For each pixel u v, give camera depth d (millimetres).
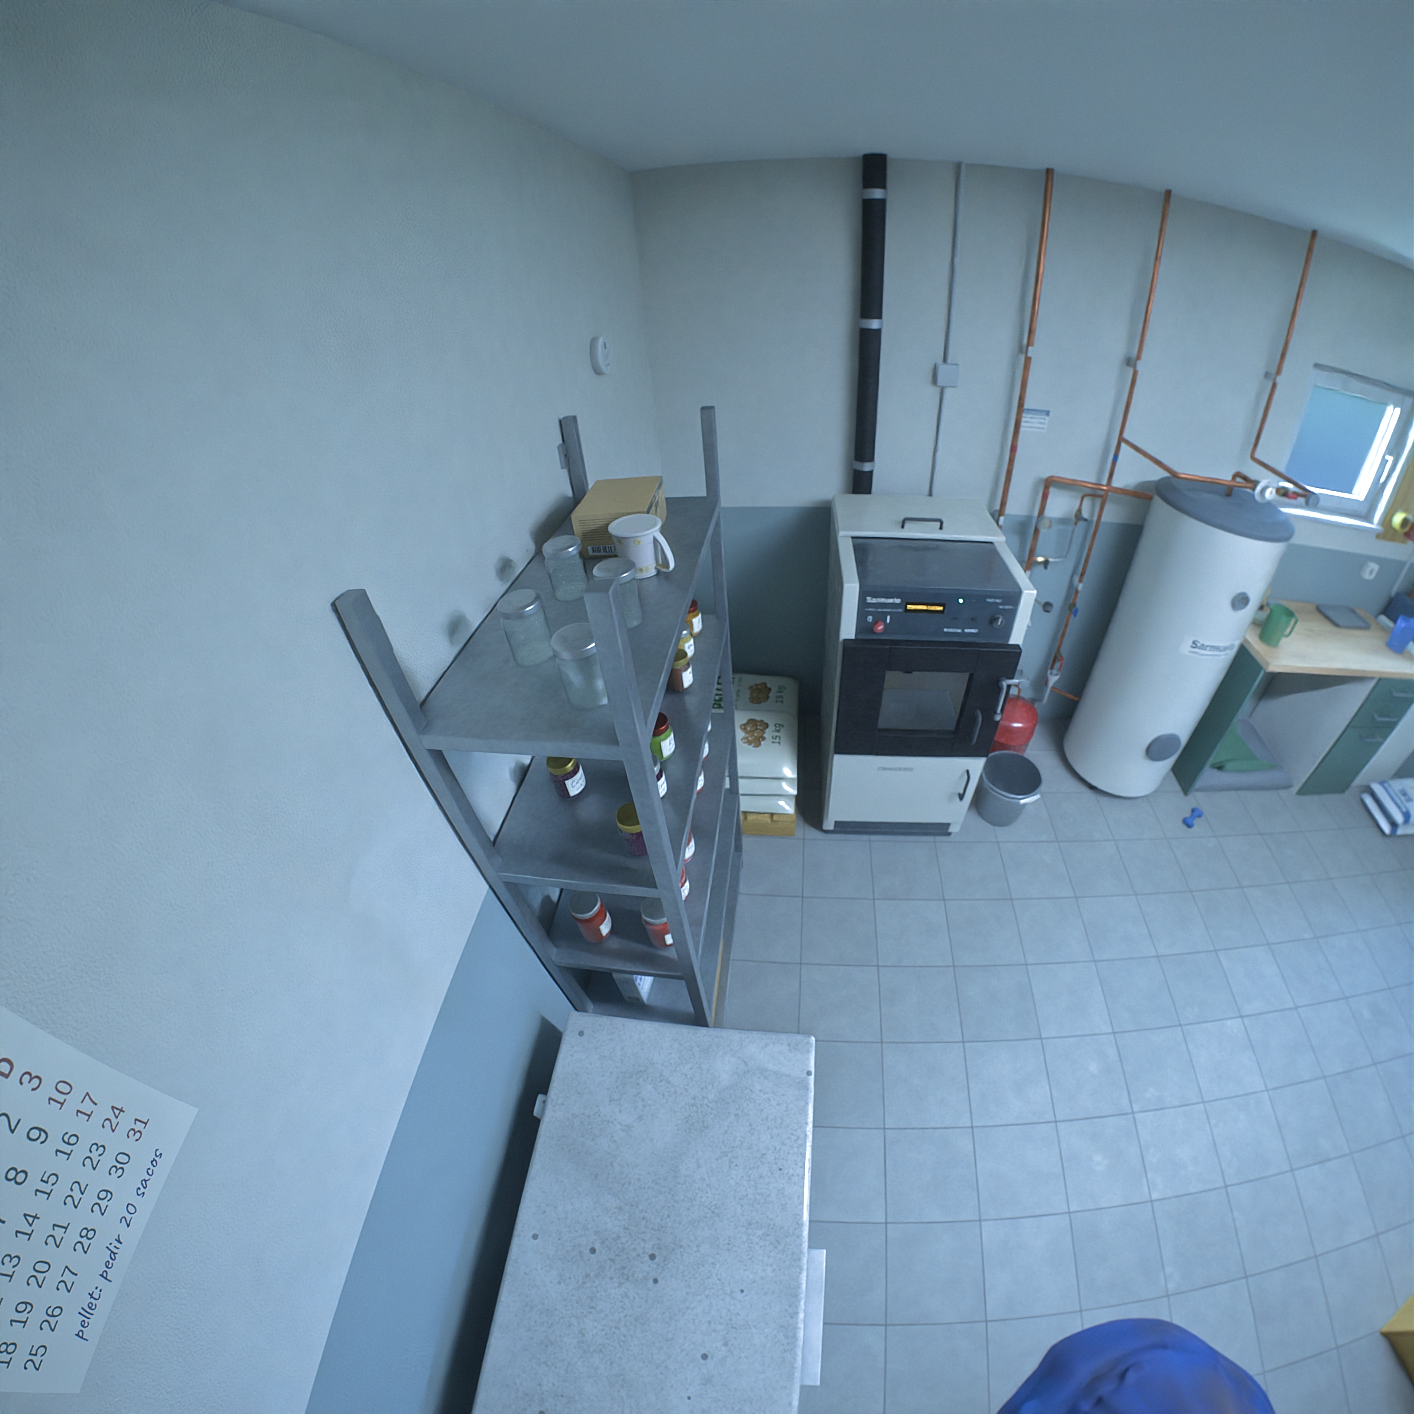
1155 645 2033
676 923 1052
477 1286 829
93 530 333
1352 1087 1334
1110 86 674
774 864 2447
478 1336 789
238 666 506
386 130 568
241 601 505
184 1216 342
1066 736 2743
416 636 831
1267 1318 896
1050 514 2289
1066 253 1624
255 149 391
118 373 328
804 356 2015
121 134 254
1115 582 2446
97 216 264
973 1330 1096
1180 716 2124
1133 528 2262
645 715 789
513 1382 619
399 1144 703
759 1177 911
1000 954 2034
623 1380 635
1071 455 2109
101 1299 229
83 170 237
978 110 945
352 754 692
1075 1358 933
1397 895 1859
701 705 1352
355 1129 618
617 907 1364
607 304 1565
